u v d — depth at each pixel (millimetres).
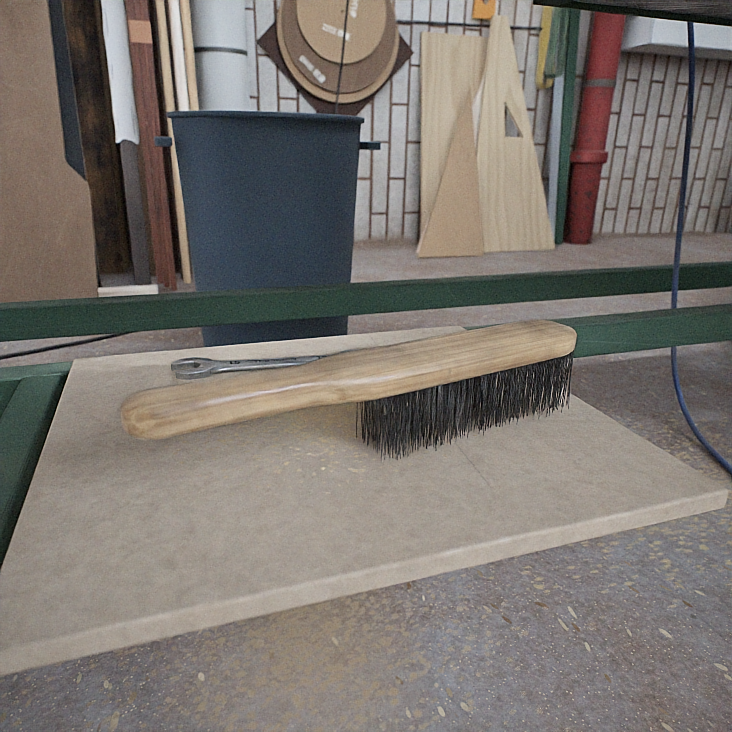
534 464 335
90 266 1403
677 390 876
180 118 872
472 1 2111
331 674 447
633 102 2471
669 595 536
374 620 501
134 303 700
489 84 2130
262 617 501
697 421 880
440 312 1418
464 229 2124
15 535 266
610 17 2151
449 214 2108
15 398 433
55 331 682
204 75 1742
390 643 476
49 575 243
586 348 657
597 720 418
